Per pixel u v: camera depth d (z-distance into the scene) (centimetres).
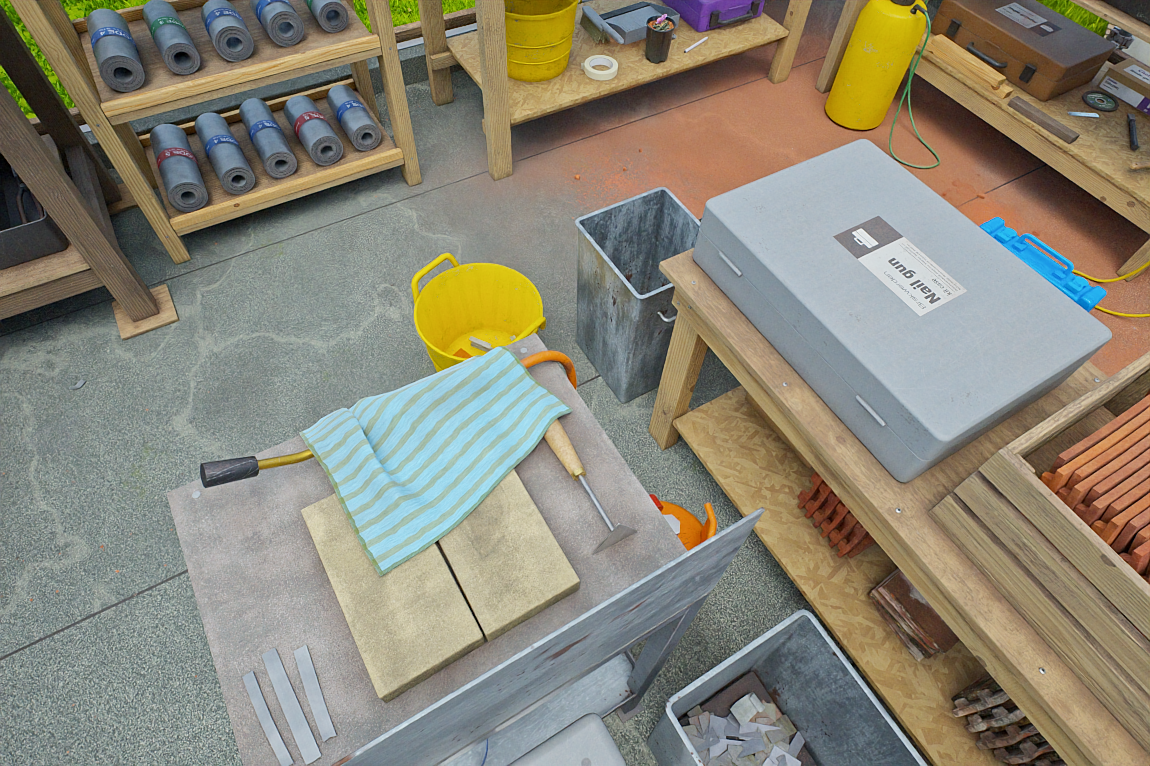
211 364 187.8
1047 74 228.1
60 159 196.3
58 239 172.8
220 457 172.1
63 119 195.4
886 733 108.8
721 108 265.0
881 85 243.8
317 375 187.3
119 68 175.2
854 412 108.3
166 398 181.1
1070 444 110.0
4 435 172.9
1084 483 87.7
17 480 166.3
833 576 144.6
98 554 157.0
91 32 174.9
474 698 53.9
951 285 111.6
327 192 229.0
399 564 74.1
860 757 119.3
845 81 249.6
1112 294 217.3
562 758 63.0
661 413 168.8
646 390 186.6
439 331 187.1
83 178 194.1
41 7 148.1
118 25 176.6
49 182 154.9
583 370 192.0
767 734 136.3
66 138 199.3
